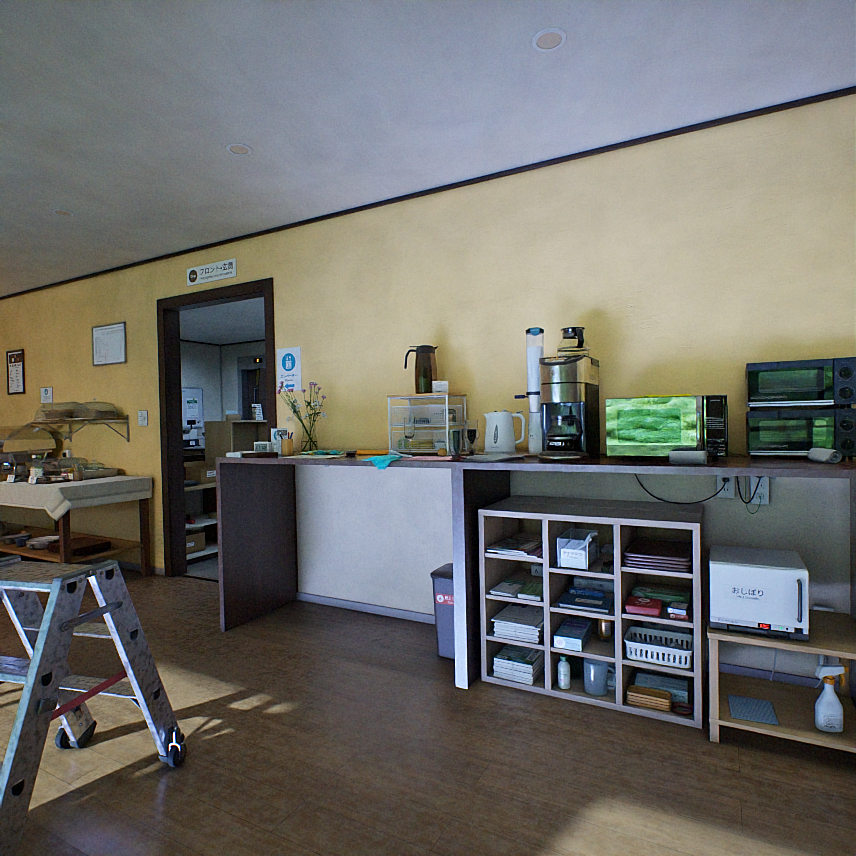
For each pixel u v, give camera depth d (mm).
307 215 3468
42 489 3805
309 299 3569
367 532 3397
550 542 2350
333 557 3528
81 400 4817
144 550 4290
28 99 2158
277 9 1722
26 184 2917
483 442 3015
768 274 2363
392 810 1664
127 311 4477
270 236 3717
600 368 2709
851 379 2083
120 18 1740
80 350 4806
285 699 2350
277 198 3192
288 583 3592
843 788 1706
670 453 2091
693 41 1911
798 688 2168
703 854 1465
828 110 2247
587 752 1931
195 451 6439
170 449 4283
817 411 2121
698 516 2182
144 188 3009
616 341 2670
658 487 2596
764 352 2378
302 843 1539
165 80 2065
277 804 1700
